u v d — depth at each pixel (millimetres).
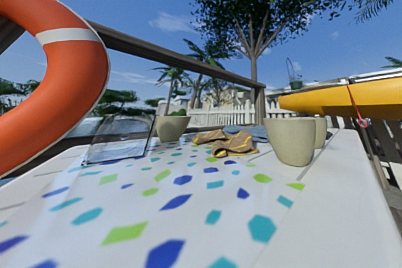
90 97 310
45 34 282
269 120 190
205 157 198
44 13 285
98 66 333
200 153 218
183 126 332
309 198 103
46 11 288
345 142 321
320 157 205
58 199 99
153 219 80
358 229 76
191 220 80
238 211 88
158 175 139
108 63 363
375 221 81
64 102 273
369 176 145
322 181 130
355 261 59
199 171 149
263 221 79
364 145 1108
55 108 262
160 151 229
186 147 258
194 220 80
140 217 82
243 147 233
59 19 299
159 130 305
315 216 85
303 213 88
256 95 1141
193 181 127
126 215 83
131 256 59
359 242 68
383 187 969
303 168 162
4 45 314
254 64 3048
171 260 58
